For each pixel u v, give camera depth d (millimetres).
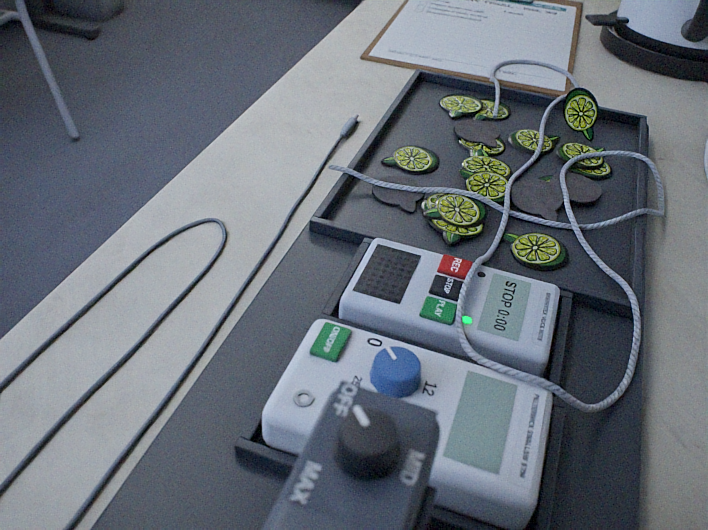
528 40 811
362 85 697
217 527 307
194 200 522
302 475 208
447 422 323
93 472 338
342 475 209
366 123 635
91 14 3072
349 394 234
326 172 565
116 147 2269
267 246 484
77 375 384
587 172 564
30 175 2110
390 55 750
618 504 329
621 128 634
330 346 352
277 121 627
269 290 431
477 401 334
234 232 494
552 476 327
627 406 376
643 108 698
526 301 405
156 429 359
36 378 380
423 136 598
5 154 2193
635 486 337
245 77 2743
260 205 523
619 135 623
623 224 513
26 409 364
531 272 462
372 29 819
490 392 339
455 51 770
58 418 361
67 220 1947
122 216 1978
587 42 831
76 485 332
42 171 2131
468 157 566
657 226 535
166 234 488
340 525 197
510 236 488
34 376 381
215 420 352
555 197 524
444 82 679
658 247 513
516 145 591
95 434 355
